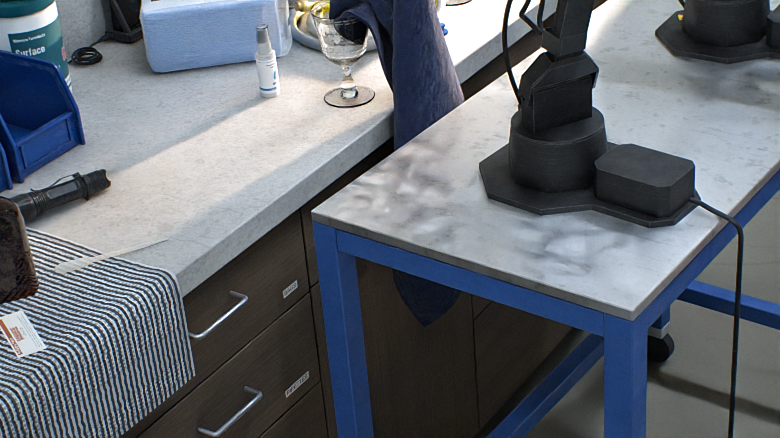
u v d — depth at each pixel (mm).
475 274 1813
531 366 2839
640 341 1724
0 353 1681
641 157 1885
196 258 1836
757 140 2014
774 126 2046
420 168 2020
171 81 2305
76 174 1981
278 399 2110
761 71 2201
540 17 1849
